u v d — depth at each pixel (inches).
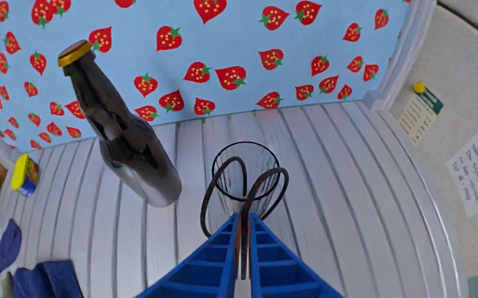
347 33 9.78
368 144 11.98
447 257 5.20
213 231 9.48
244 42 9.99
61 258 7.23
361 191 9.73
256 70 11.62
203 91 12.32
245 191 9.28
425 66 10.54
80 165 11.90
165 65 10.32
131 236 8.77
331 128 13.08
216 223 9.33
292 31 9.66
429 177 9.39
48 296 4.51
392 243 7.33
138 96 11.63
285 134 12.91
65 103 10.39
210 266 2.44
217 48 10.06
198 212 9.74
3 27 4.15
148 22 8.07
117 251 8.13
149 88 11.34
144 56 9.56
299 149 12.07
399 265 6.34
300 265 2.26
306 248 8.12
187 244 8.61
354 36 9.94
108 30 7.74
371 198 9.67
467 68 5.84
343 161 11.21
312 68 11.91
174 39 9.17
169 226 9.23
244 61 10.99
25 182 9.18
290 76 12.29
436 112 10.33
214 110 13.81
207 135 13.18
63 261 6.86
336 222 8.78
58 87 9.25
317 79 12.72
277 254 2.99
